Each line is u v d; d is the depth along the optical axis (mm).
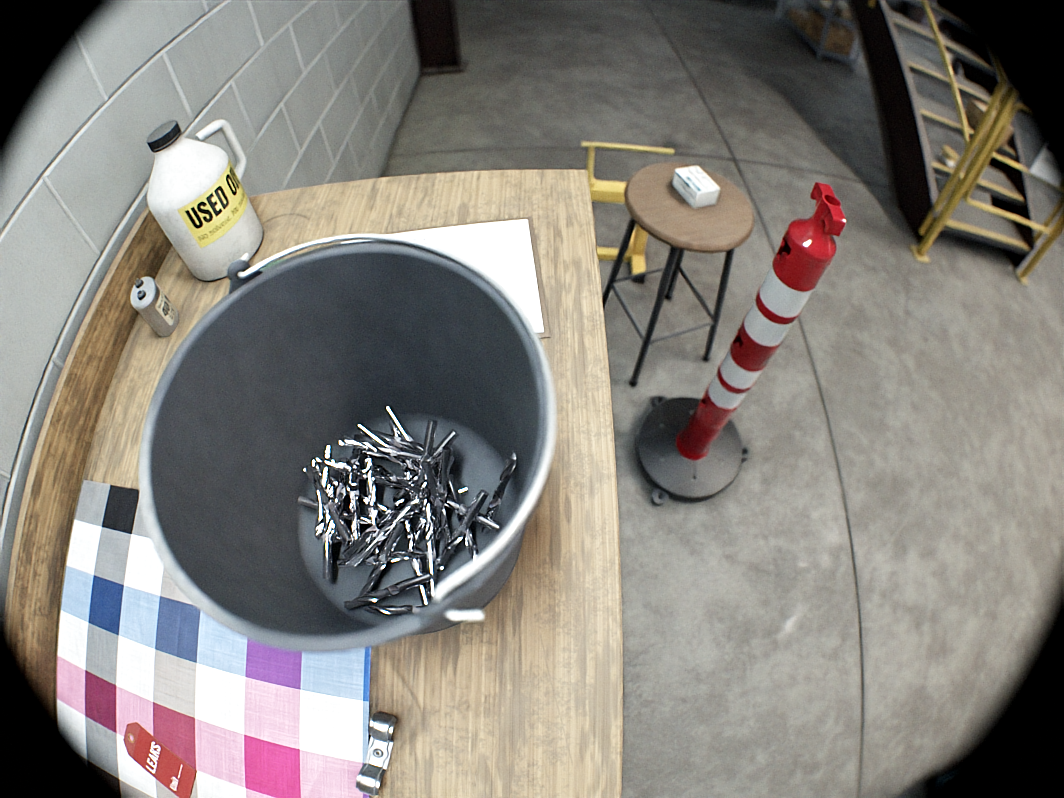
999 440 1466
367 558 488
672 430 1486
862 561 1309
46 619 419
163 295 649
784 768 1019
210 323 344
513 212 763
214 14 763
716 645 1233
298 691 438
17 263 429
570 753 412
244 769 383
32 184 428
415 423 581
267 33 1015
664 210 1161
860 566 1302
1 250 392
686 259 1905
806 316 1768
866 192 2187
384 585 492
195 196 583
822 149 2367
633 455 1523
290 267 367
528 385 346
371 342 468
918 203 1959
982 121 1289
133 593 477
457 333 426
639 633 1266
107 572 487
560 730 425
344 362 481
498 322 359
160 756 372
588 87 2609
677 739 1105
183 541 283
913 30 1683
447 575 499
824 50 3063
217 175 601
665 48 2968
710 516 1420
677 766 1064
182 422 335
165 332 665
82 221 560
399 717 431
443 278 373
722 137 2358
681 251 1540
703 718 1130
